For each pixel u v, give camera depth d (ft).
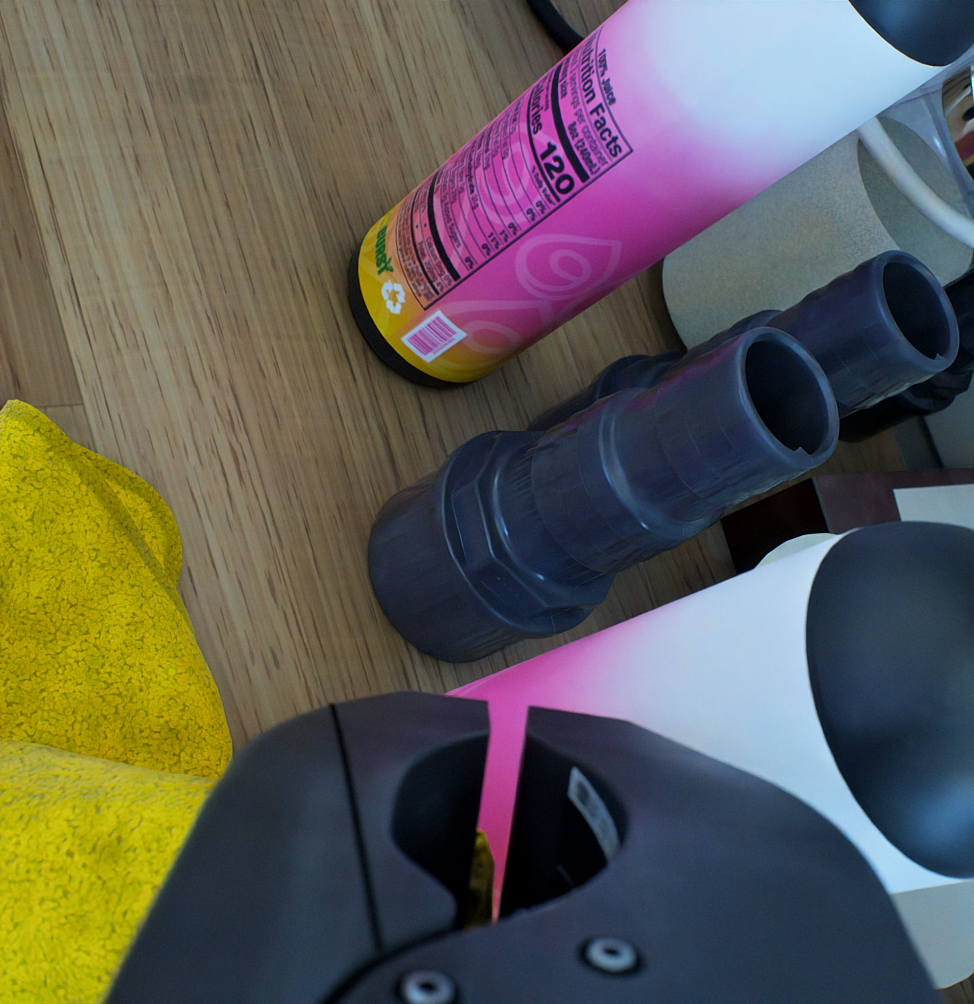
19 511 0.972
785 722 0.646
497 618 1.118
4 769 0.767
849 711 0.623
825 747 0.631
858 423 1.661
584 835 0.498
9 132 1.135
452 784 0.523
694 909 0.393
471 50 1.528
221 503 1.137
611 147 1.038
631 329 1.531
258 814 0.415
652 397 1.005
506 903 0.564
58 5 1.208
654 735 0.590
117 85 1.218
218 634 1.094
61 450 1.006
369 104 1.401
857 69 0.927
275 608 1.134
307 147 1.330
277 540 1.157
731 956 0.370
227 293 1.213
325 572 1.176
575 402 1.318
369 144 1.382
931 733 0.609
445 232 1.174
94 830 0.708
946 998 1.470
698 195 1.046
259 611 1.124
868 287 1.086
